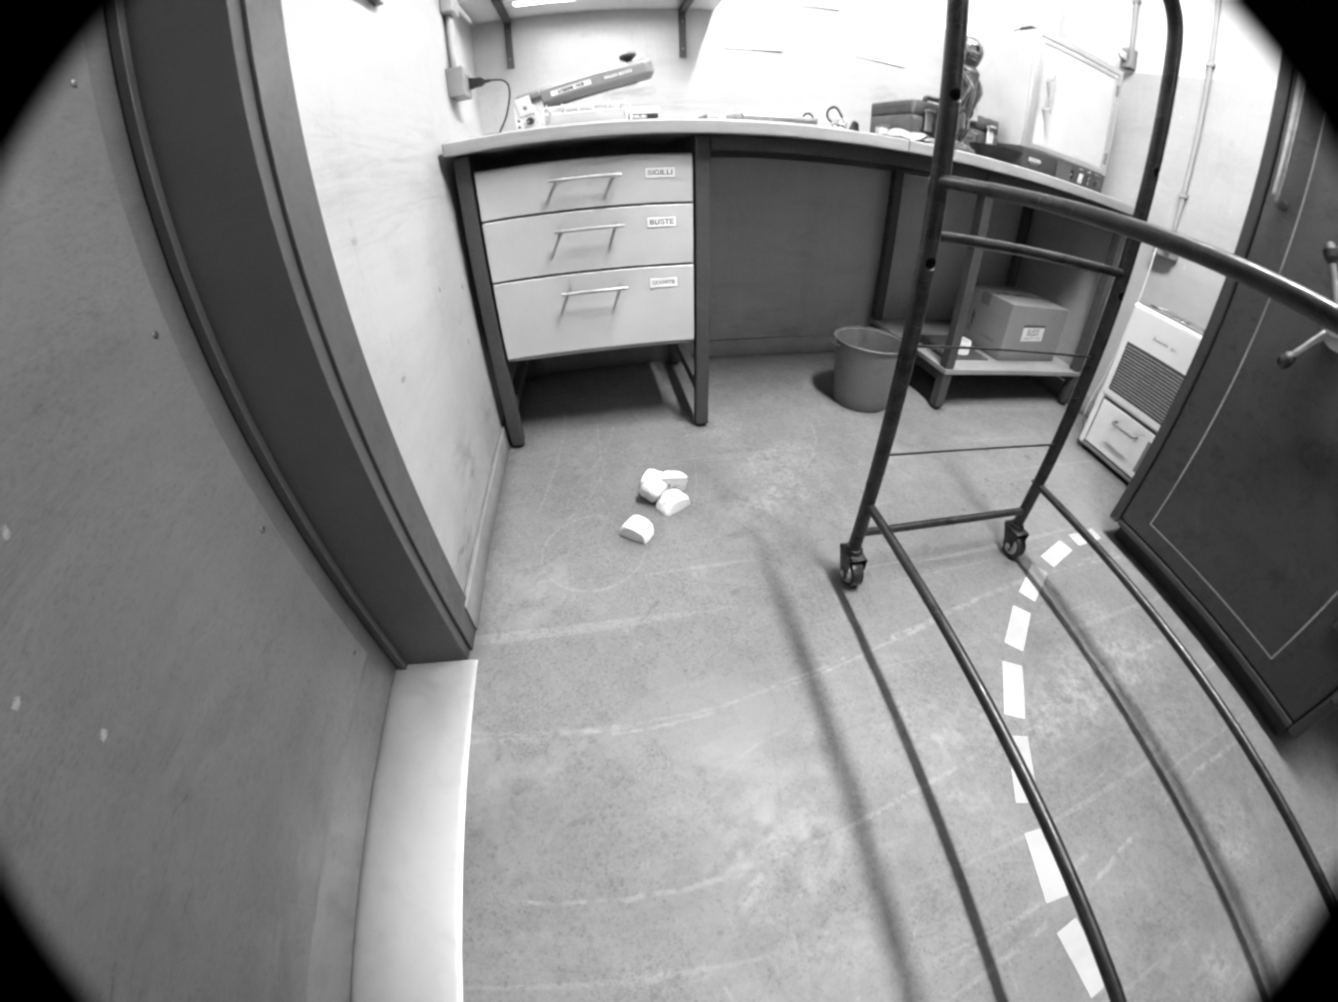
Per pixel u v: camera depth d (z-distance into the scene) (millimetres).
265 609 499
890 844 597
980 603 940
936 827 606
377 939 479
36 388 187
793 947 499
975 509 1183
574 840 629
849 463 1355
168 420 353
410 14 589
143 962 166
